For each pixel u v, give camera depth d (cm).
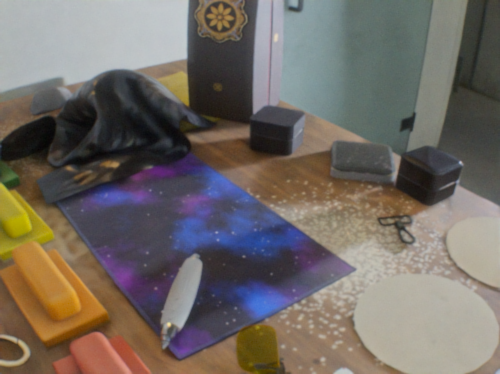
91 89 69.4
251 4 72.4
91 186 64.2
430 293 49.7
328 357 42.8
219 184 67.3
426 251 55.8
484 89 336.2
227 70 79.5
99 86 70.2
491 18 308.4
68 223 59.3
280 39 84.4
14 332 43.6
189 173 69.6
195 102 85.7
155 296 48.8
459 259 54.4
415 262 54.2
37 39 110.4
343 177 69.5
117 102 72.1
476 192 223.3
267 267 53.1
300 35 161.8
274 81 87.2
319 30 165.7
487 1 304.7
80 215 60.4
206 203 63.3
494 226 59.9
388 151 73.2
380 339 44.4
